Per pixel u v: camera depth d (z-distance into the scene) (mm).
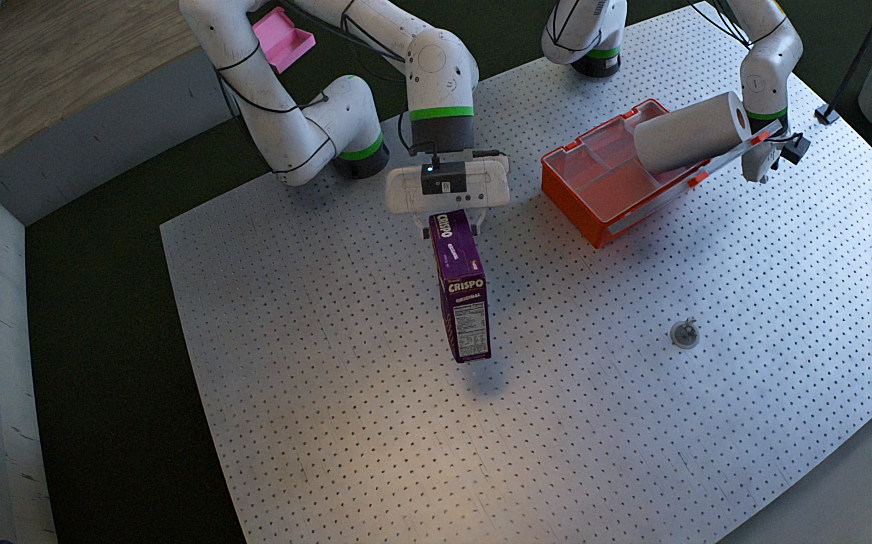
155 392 2046
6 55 2678
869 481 720
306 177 1240
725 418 1038
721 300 1167
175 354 2122
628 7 2917
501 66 2744
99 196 2620
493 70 2734
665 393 1081
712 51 1570
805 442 986
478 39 2872
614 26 1382
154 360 2118
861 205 1244
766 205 1275
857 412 995
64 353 2176
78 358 2157
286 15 3196
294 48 3007
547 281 1239
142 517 1797
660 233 1269
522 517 1006
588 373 1123
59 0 2906
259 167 2572
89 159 2509
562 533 971
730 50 1568
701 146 1083
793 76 1493
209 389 1190
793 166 1326
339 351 1207
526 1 3013
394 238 1339
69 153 2420
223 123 2762
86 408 2035
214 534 1754
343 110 1246
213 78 2535
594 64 1517
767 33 1064
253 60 1008
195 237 1409
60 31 2685
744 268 1198
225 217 1430
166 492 1841
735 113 1034
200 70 2465
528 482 1027
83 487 1866
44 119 2271
